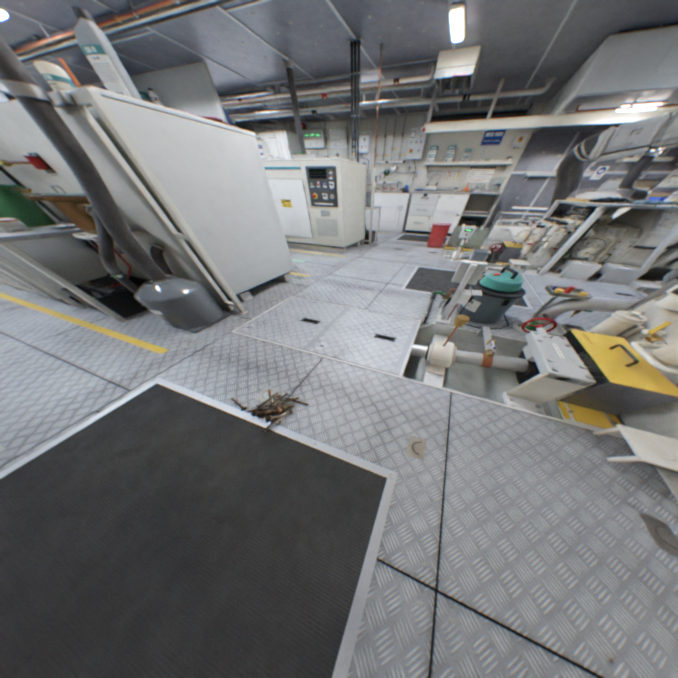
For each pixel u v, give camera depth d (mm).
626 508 544
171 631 379
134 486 560
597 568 455
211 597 411
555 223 1970
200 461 614
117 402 776
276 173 2122
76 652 360
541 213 3506
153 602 405
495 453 652
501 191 3202
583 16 1385
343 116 3371
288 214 2440
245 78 2268
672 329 751
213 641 371
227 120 2398
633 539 495
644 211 1842
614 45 1553
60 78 860
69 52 1908
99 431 682
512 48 1705
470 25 1483
